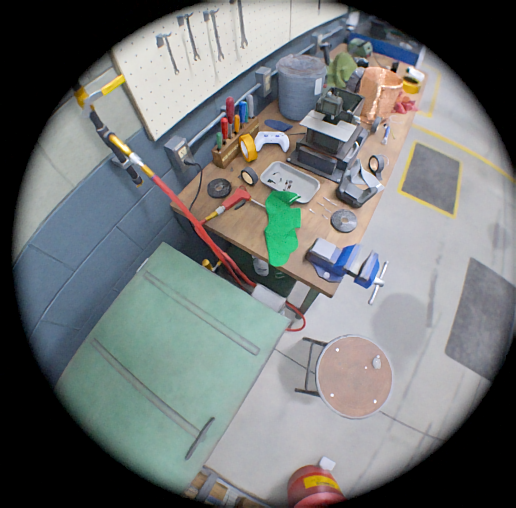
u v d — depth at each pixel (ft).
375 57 4.504
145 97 1.933
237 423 4.325
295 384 4.632
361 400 2.771
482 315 5.039
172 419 1.891
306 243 2.735
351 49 4.592
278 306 2.501
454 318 5.078
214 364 2.113
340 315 5.225
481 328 4.905
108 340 2.205
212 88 2.588
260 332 2.233
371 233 6.133
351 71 4.115
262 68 3.252
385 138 3.446
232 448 4.118
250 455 4.059
